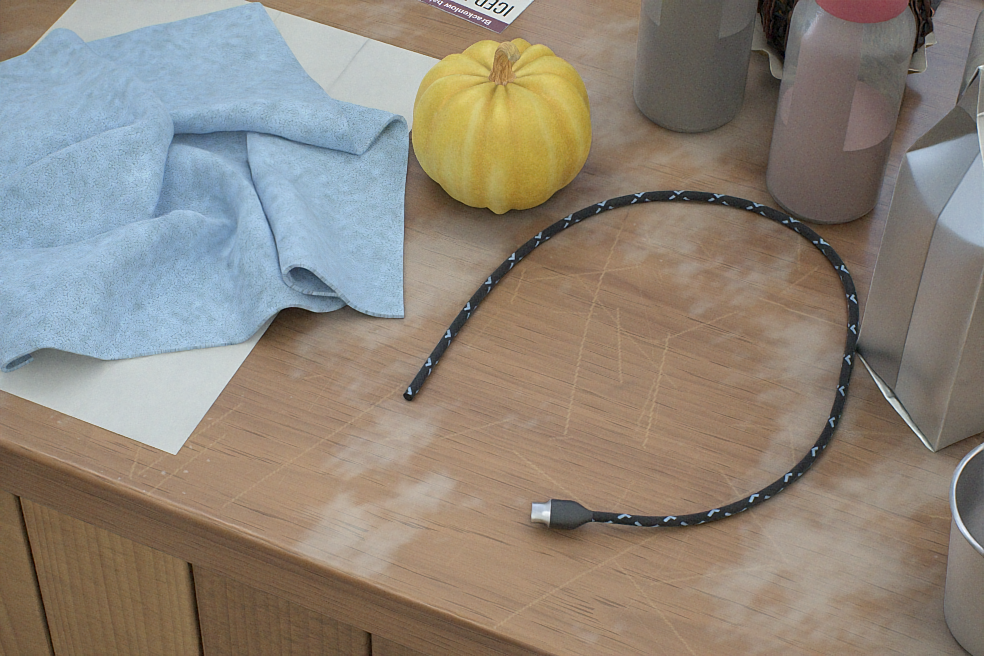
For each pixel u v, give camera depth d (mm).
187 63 1084
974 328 862
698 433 921
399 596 857
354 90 1076
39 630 1064
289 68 1083
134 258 948
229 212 1002
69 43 1075
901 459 913
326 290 961
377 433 916
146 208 983
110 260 940
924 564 874
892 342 920
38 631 1066
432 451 910
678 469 906
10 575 1037
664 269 992
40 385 930
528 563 869
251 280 955
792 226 1010
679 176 1038
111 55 1087
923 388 904
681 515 882
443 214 1014
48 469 905
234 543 882
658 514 889
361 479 898
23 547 1013
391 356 948
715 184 1034
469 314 963
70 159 992
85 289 932
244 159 1034
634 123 1065
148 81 1068
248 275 957
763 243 1006
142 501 890
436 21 1118
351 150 1033
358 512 885
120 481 894
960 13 1135
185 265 975
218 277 977
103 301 936
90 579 1006
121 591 1002
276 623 962
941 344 879
